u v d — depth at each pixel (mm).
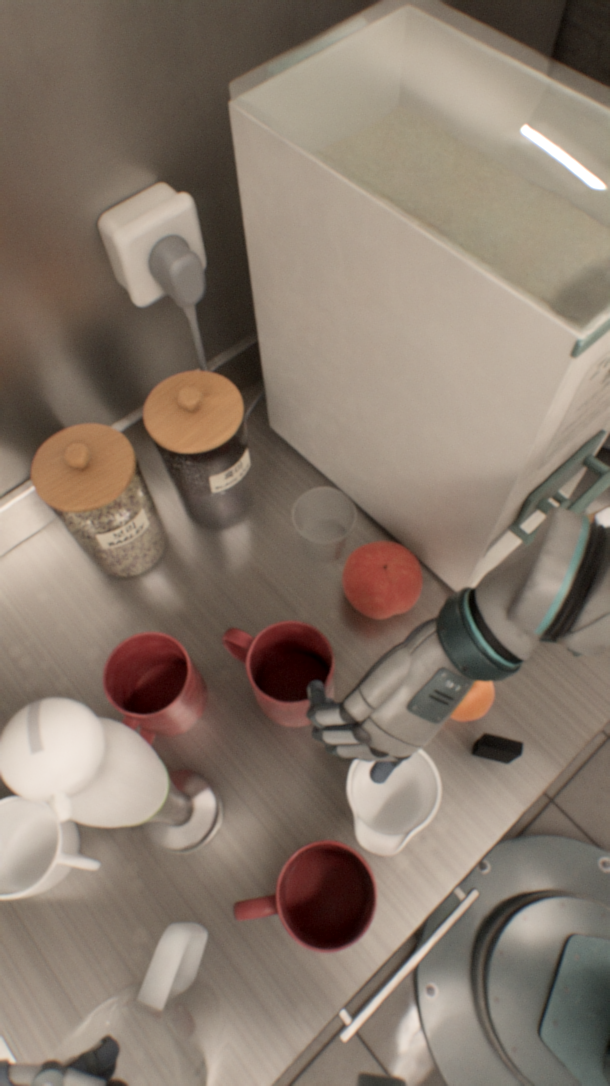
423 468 627
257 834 649
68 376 688
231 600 757
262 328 691
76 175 549
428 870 633
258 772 674
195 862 638
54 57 479
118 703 635
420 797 652
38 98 490
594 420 586
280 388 753
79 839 629
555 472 615
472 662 430
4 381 639
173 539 792
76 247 594
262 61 594
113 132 546
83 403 729
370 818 646
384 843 581
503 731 689
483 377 479
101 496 624
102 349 695
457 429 545
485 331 447
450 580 740
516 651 422
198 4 523
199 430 655
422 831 648
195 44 542
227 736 690
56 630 743
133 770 388
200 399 650
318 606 752
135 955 605
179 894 626
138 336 717
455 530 657
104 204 584
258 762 678
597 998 1174
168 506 811
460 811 655
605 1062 1129
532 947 1222
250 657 633
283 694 705
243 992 592
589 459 642
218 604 755
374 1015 1297
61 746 323
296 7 581
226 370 835
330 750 518
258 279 632
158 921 617
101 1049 390
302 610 750
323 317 589
